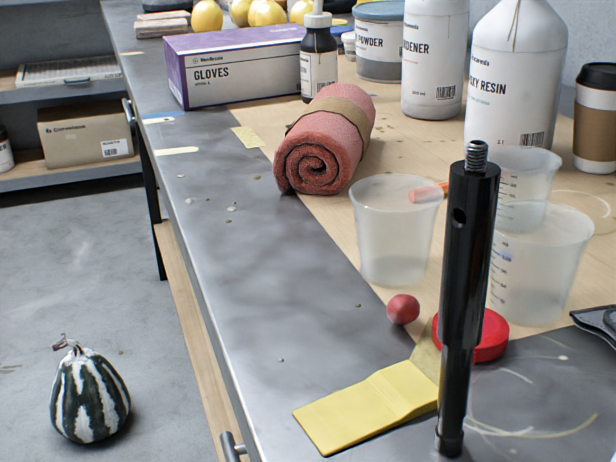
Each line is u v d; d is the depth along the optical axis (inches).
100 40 114.76
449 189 11.64
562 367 16.88
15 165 111.85
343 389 16.17
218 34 38.47
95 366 60.64
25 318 81.58
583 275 20.65
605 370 16.74
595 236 22.83
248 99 37.90
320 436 14.88
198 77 36.15
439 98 33.41
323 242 23.05
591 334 18.05
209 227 24.30
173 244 79.50
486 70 26.48
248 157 30.36
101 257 94.46
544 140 27.44
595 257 21.59
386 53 39.49
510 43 25.44
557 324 18.46
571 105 35.76
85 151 110.31
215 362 59.71
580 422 15.18
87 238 99.69
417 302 18.17
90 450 62.17
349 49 45.17
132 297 85.06
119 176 120.61
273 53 37.12
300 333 18.46
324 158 25.37
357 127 27.24
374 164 29.13
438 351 17.54
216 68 36.29
